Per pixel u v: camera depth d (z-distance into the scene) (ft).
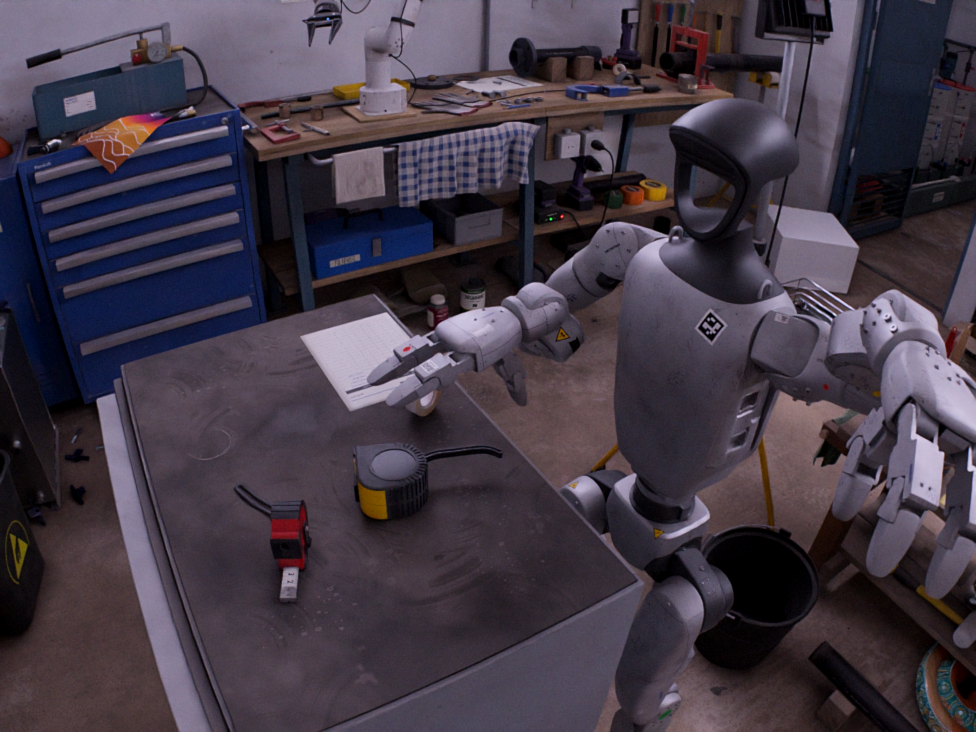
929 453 1.137
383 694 1.987
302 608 2.234
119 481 2.797
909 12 9.518
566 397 7.961
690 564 3.065
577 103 7.872
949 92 13.492
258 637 2.126
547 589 2.332
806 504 6.588
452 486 2.728
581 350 8.739
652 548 3.069
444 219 8.572
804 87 4.490
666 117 11.563
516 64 8.668
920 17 9.752
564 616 2.241
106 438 3.016
